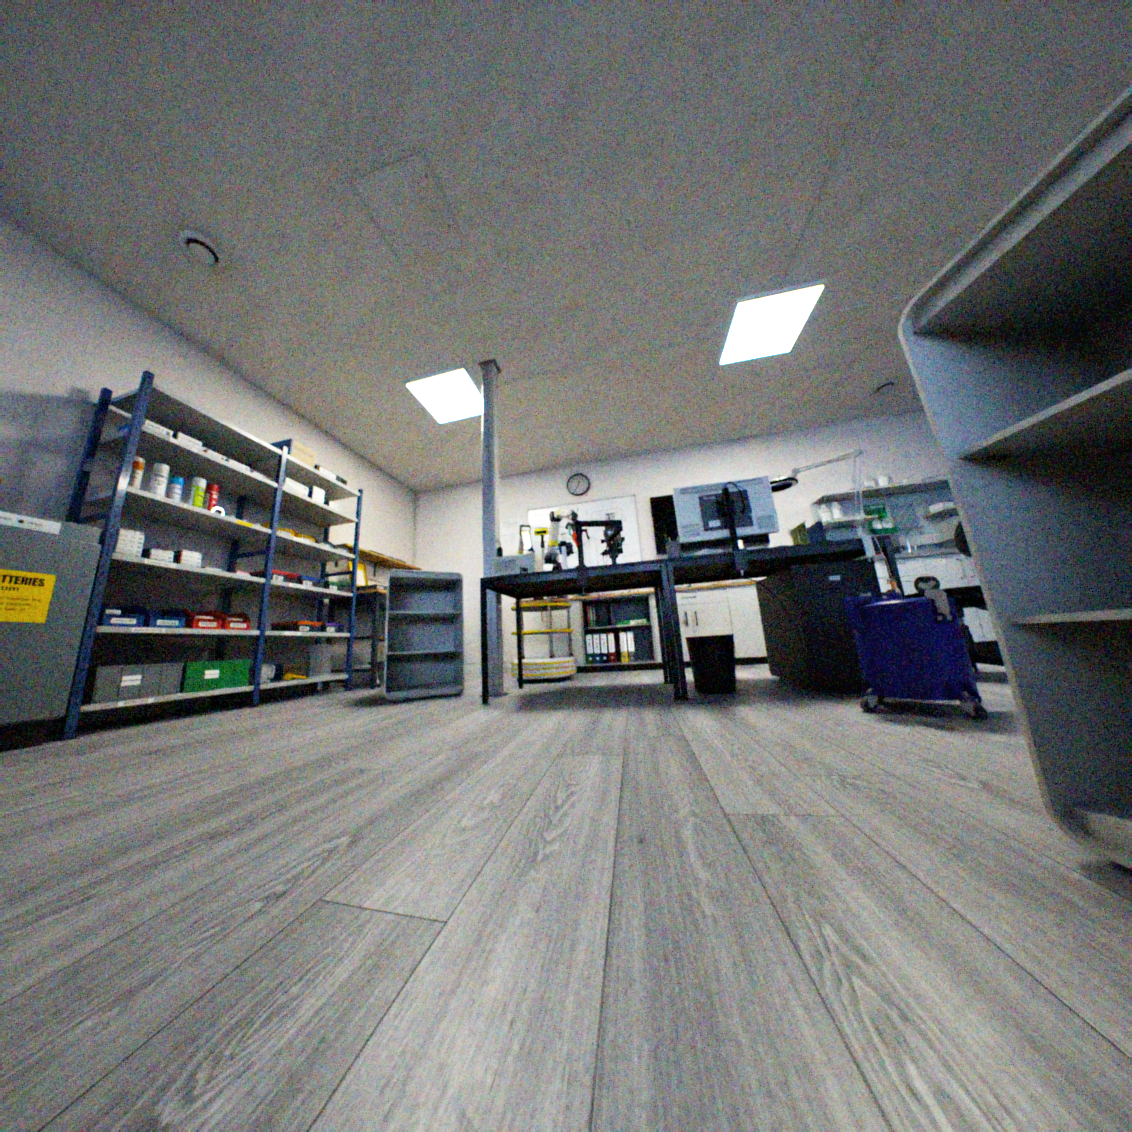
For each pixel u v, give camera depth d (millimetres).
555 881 438
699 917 364
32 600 1241
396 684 2459
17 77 1169
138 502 1729
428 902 409
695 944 331
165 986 304
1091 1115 188
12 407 1527
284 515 2885
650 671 3209
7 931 369
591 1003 280
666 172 1598
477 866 477
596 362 2759
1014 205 417
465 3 1112
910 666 1082
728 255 1988
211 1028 268
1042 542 490
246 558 2545
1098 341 557
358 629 3593
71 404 1716
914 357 561
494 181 1600
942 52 1249
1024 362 557
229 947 347
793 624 1757
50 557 1294
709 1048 242
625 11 1146
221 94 1262
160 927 375
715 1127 199
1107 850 373
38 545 1267
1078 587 475
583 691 2192
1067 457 519
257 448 2341
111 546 1534
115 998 293
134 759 1045
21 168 1398
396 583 2535
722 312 2364
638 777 767
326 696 2512
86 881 457
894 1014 252
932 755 746
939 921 330
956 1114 195
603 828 562
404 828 590
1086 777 423
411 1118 211
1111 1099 194
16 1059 245
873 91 1348
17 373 1548
